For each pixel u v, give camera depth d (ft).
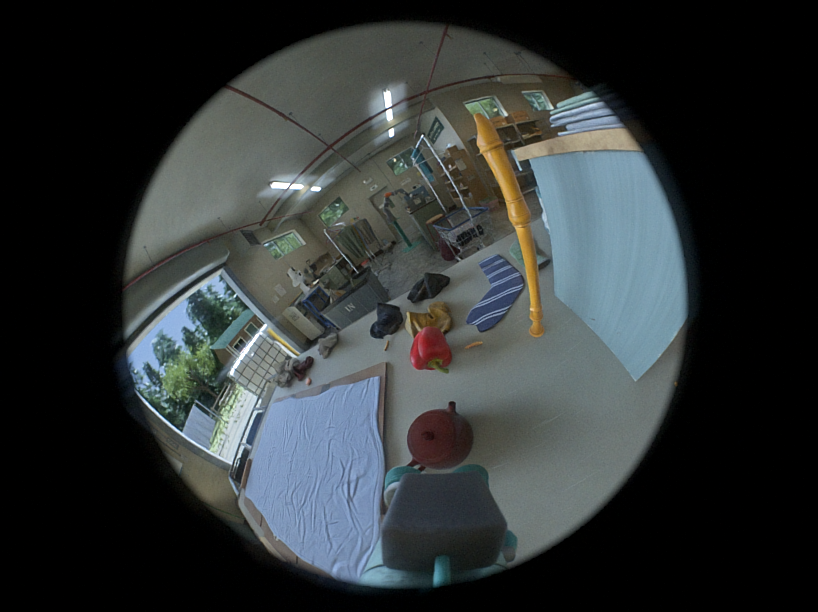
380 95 4.707
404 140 13.096
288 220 14.876
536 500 0.215
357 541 0.268
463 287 1.507
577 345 0.558
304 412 1.371
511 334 0.886
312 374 1.949
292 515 0.416
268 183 6.625
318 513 0.445
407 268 11.146
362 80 3.031
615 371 0.327
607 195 0.195
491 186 10.442
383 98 5.094
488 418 0.630
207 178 2.397
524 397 0.594
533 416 0.503
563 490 0.177
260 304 8.600
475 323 1.113
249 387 6.762
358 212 17.810
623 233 0.200
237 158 3.056
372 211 17.866
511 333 0.891
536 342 0.743
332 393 1.377
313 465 0.803
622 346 0.313
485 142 0.306
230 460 5.222
